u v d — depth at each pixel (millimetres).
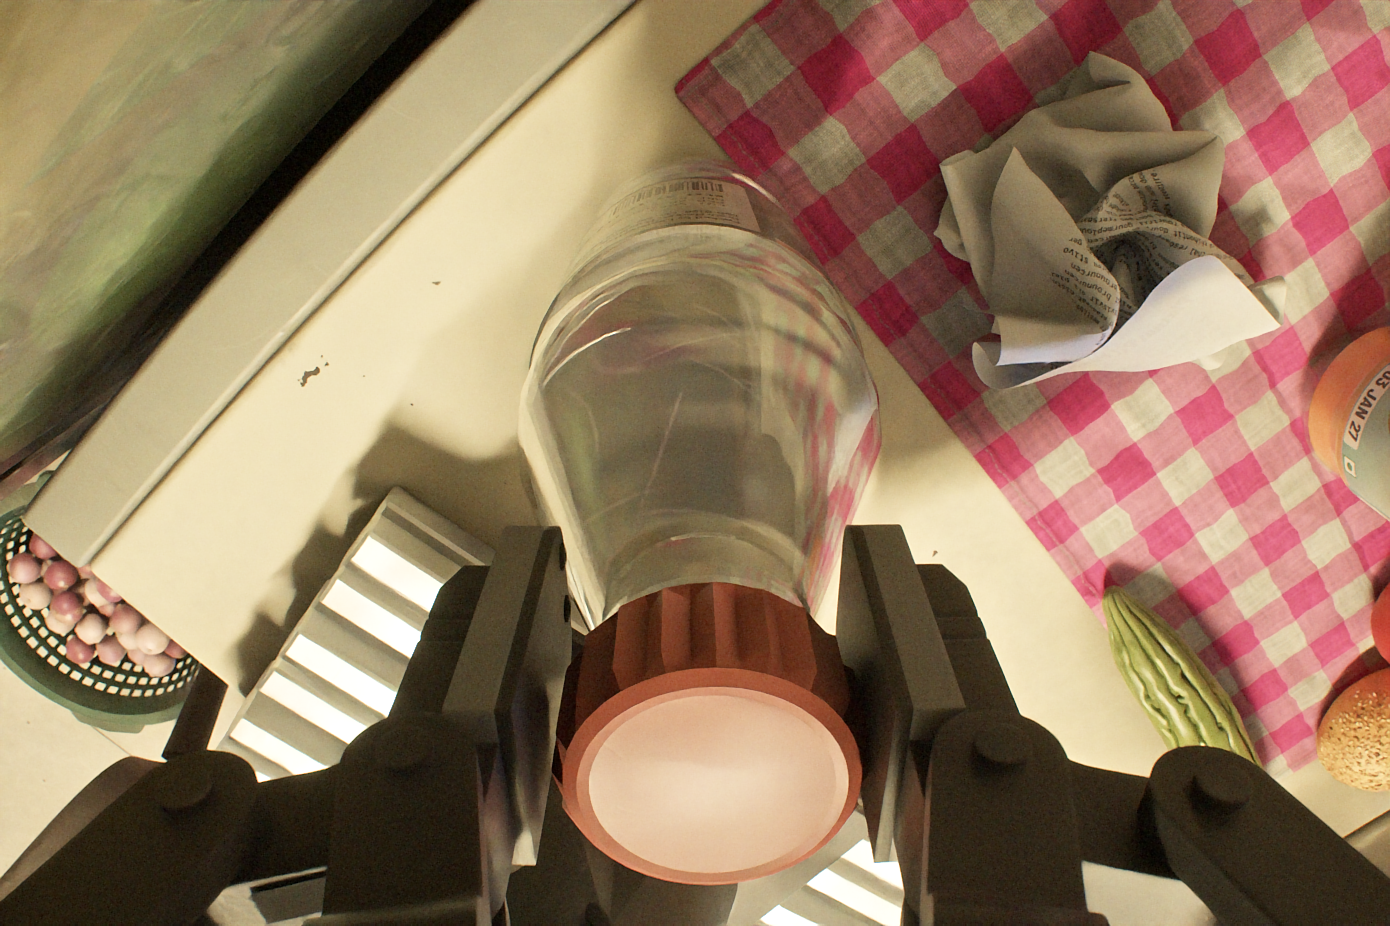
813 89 306
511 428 358
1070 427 363
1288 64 302
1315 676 425
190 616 392
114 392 423
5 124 138
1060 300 303
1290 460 372
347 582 340
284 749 375
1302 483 377
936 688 89
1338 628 413
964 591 110
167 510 369
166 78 178
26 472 397
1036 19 296
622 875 330
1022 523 382
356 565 344
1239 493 378
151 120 190
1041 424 362
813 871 404
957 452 367
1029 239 292
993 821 73
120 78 160
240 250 323
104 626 1262
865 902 424
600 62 301
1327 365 353
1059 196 316
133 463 358
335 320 337
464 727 82
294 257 324
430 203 320
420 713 84
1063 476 372
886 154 316
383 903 65
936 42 299
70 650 1257
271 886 73
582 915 310
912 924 86
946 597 109
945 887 67
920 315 342
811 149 315
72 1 125
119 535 375
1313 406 345
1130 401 359
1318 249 332
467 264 330
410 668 97
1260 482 376
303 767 379
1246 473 374
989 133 313
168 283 336
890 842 95
